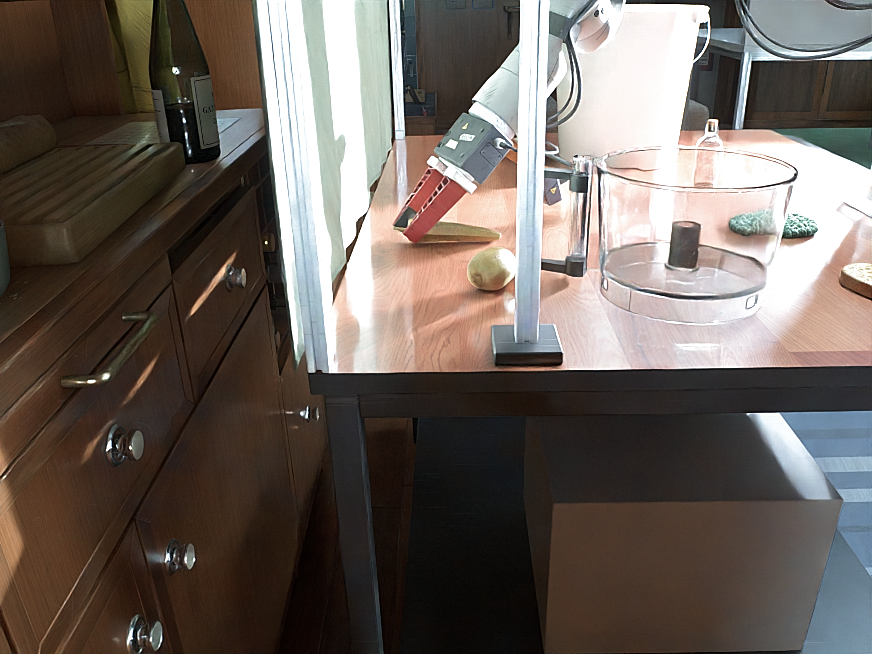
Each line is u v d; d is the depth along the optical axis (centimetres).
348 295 79.8
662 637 102.1
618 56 120.9
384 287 81.6
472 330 70.8
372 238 97.6
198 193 86.6
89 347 59.1
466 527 129.3
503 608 112.1
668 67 122.3
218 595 92.2
